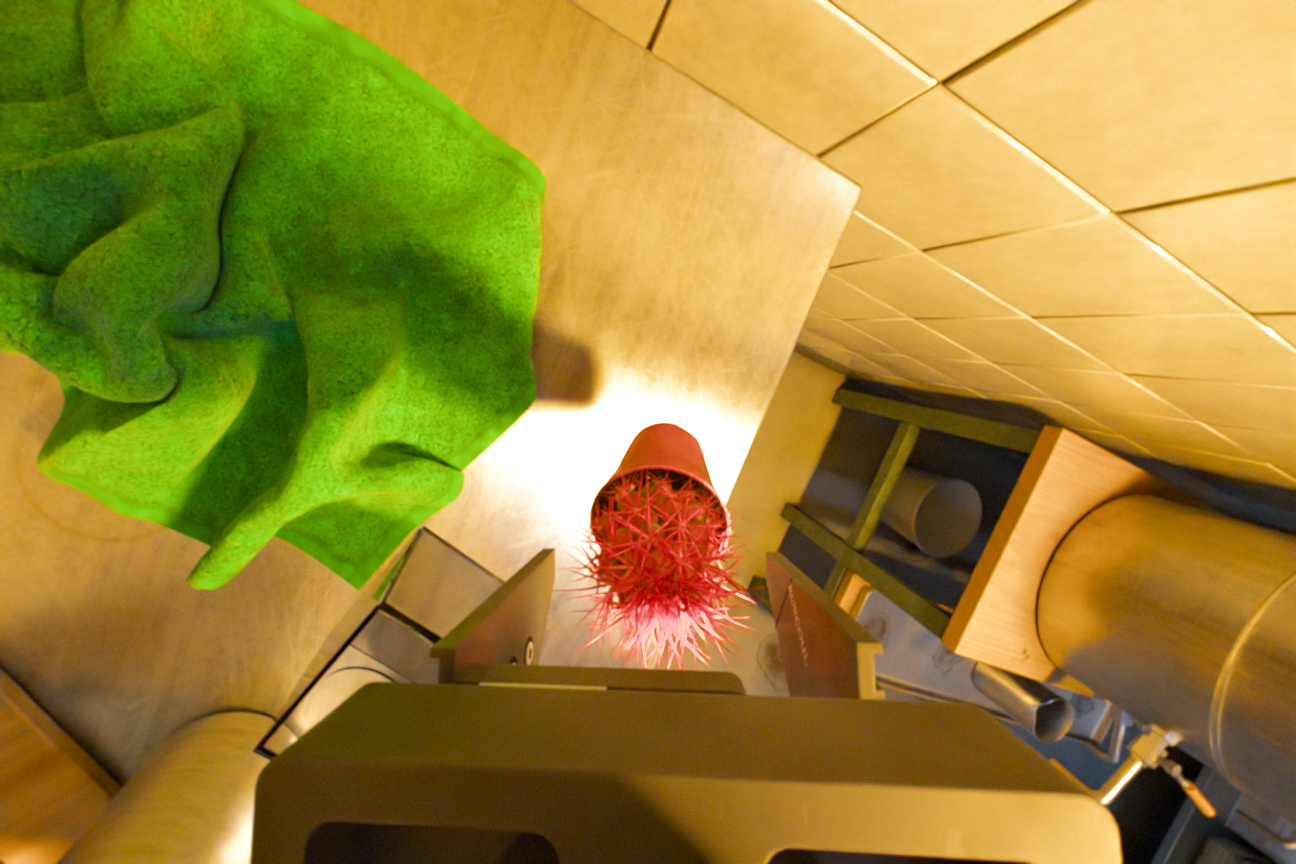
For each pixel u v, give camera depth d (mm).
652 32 312
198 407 199
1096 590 681
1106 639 664
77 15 191
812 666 110
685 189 263
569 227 254
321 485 199
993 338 573
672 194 262
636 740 60
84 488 211
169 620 244
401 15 223
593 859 53
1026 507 725
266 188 210
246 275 202
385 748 58
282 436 237
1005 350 595
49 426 220
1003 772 54
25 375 215
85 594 234
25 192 157
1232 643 552
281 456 238
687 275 271
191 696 252
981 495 1420
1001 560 731
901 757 57
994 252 392
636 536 154
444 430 253
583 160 250
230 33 195
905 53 247
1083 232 322
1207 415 528
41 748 234
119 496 216
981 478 1410
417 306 240
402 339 239
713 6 269
